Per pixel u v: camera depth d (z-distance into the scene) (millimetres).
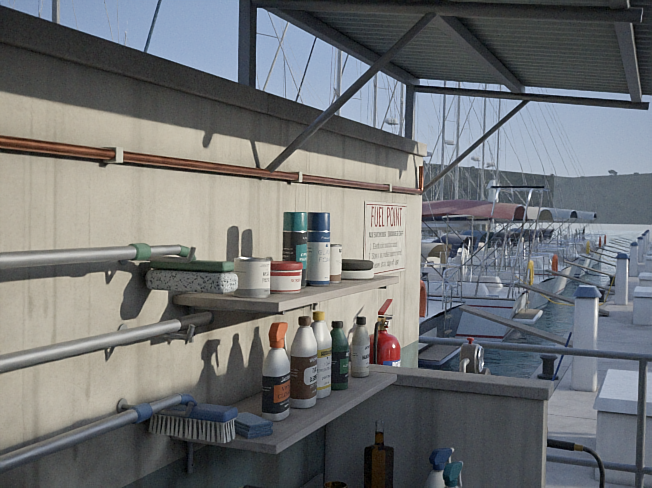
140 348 1788
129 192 1732
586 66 3006
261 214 2312
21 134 1434
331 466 2807
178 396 1712
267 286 1886
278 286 1968
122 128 1703
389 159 3389
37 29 1435
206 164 1960
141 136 1766
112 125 1671
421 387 2662
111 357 1693
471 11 2043
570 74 3242
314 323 2265
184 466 1972
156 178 1824
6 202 1407
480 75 3545
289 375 2054
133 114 1737
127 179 1724
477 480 2612
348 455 2782
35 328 1482
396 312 3550
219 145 2079
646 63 2795
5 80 1395
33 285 1474
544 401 2529
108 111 1658
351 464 2779
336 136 2827
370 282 2363
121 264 1714
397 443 2713
